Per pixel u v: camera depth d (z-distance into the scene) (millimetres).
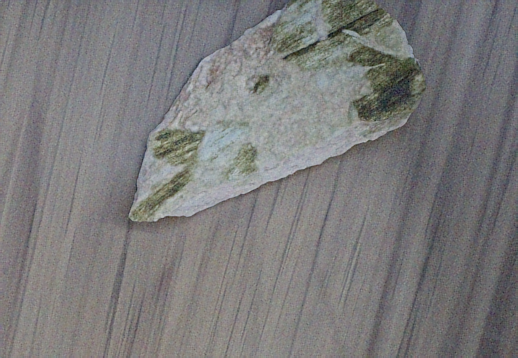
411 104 313
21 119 359
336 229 344
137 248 356
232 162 331
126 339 360
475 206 337
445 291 340
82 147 356
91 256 359
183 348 357
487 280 338
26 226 362
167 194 337
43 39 355
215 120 335
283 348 351
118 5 350
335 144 326
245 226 349
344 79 321
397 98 314
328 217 345
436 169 338
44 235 361
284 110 326
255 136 329
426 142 337
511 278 337
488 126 334
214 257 352
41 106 357
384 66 317
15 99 359
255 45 337
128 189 355
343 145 328
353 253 344
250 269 350
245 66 336
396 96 314
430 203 339
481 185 336
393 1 335
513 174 334
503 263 337
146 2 348
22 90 358
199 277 354
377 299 344
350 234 344
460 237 338
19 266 364
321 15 328
